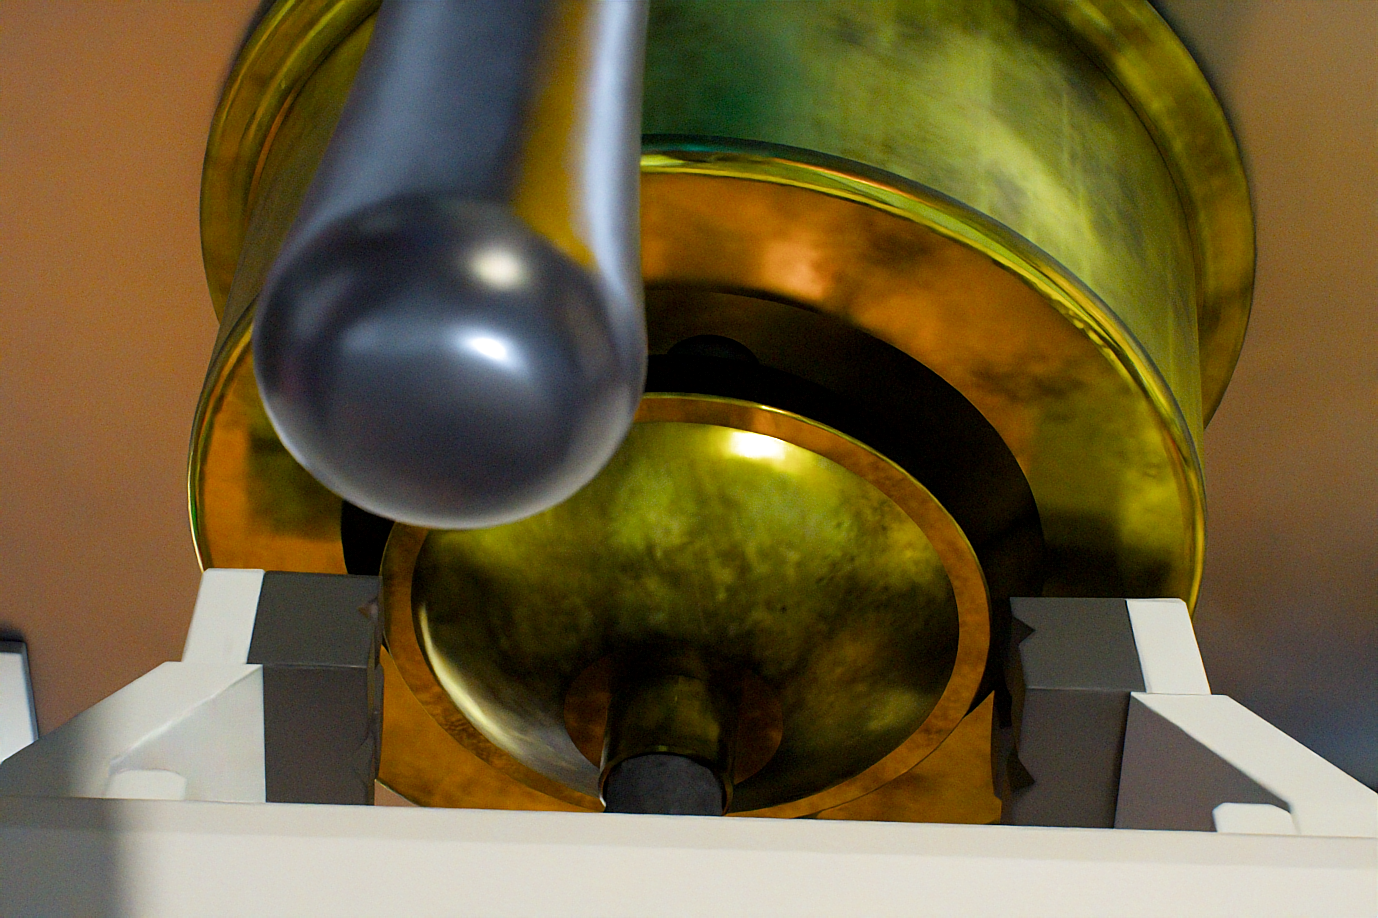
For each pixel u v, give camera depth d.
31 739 0.360
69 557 0.344
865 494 0.262
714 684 0.264
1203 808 0.254
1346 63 0.289
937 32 0.269
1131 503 0.272
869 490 0.262
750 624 0.261
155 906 0.214
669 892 0.218
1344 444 0.319
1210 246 0.298
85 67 0.301
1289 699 0.343
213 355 0.275
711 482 0.259
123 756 0.244
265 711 0.260
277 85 0.295
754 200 0.254
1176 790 0.256
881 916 0.216
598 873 0.219
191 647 0.260
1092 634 0.267
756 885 0.219
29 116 0.305
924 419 0.319
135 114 0.304
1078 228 0.264
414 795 0.304
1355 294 0.306
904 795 0.298
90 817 0.223
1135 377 0.263
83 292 0.319
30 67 0.301
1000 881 0.220
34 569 0.345
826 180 0.252
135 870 0.218
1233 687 0.343
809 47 0.262
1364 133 0.294
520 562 0.264
